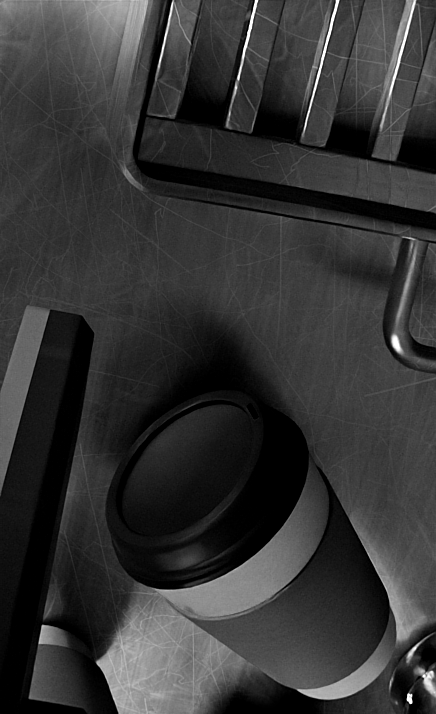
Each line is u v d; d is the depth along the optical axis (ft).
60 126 0.929
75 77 0.912
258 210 0.877
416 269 0.933
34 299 0.999
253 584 0.939
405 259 0.932
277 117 0.954
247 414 0.973
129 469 1.035
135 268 1.005
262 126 0.955
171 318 1.036
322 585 0.982
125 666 1.228
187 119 0.939
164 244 1.000
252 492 0.908
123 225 0.983
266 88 0.940
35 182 0.948
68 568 1.147
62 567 1.145
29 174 0.944
